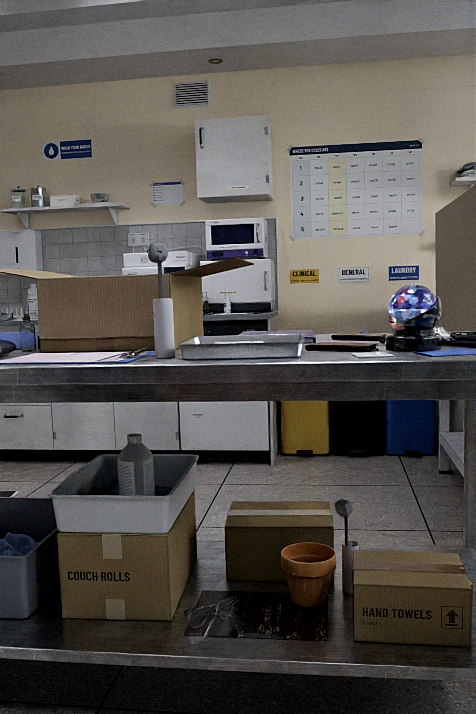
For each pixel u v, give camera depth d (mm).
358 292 4397
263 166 4085
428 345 1462
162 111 4444
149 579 1643
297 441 4201
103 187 4554
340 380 1324
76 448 4156
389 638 1513
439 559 1629
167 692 1756
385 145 4272
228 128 4089
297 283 4442
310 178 4359
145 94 4447
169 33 3933
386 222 4323
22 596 1667
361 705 1675
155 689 1771
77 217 4602
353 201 4338
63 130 4550
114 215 4510
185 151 4452
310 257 4415
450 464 3895
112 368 1386
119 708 1693
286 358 1413
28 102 4562
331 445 4458
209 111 4402
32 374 1411
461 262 2911
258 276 4131
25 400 1466
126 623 1645
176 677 1825
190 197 4481
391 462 3982
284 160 4370
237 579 1866
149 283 1670
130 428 4094
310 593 1678
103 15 3877
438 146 4230
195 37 3915
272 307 4219
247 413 3983
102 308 1691
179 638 1567
